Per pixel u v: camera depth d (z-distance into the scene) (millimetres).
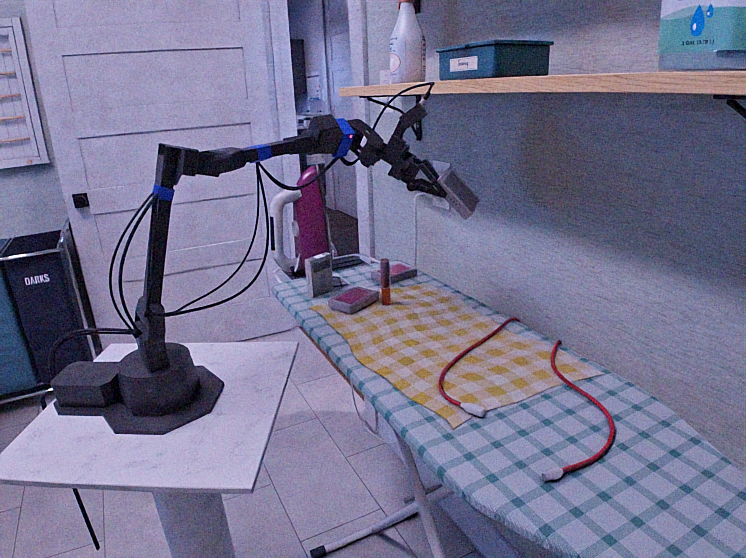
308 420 2162
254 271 2785
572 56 871
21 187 2285
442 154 1296
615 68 799
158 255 775
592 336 963
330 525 1615
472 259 1271
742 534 479
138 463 708
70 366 876
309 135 886
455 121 1218
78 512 1675
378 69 1501
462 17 1112
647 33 734
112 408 826
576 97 883
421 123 1354
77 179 2253
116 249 694
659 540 485
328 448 1983
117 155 2304
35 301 2100
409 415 714
